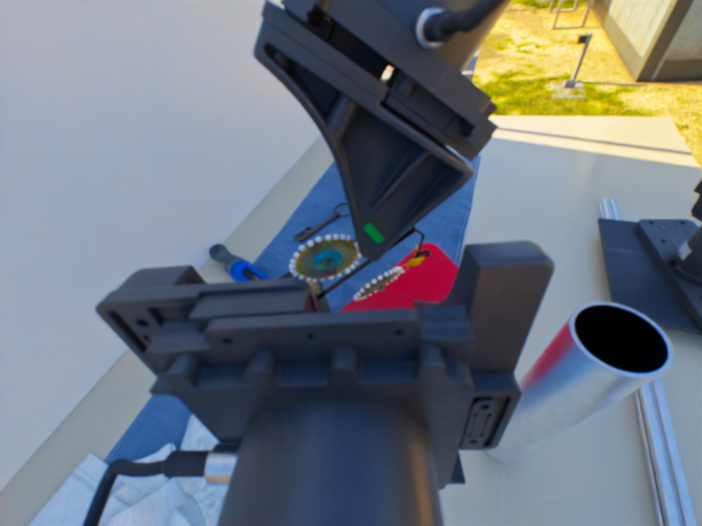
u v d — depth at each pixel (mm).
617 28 2852
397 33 96
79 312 412
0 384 352
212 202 585
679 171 563
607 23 3142
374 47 98
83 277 409
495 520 284
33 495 362
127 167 434
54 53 341
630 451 303
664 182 549
